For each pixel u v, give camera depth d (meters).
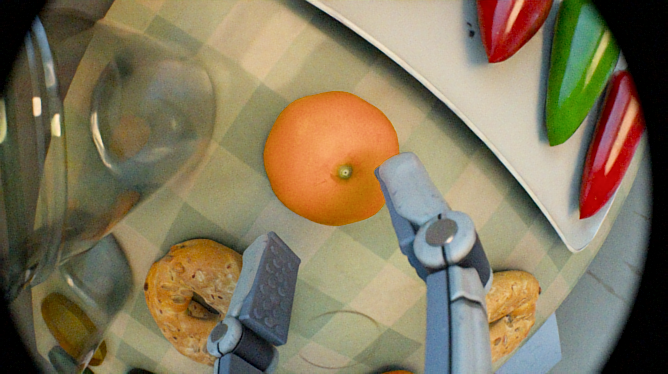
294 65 0.146
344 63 0.147
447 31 0.139
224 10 0.134
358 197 0.115
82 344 0.201
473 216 0.176
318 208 0.118
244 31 0.139
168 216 0.167
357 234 0.175
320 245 0.176
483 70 0.146
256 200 0.166
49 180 0.154
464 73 0.146
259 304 0.074
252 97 0.150
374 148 0.111
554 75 0.132
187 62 0.142
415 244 0.052
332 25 0.140
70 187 0.157
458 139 0.161
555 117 0.138
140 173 0.158
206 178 0.161
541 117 0.155
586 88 0.117
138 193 0.162
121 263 0.175
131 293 0.183
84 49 0.140
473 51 0.143
